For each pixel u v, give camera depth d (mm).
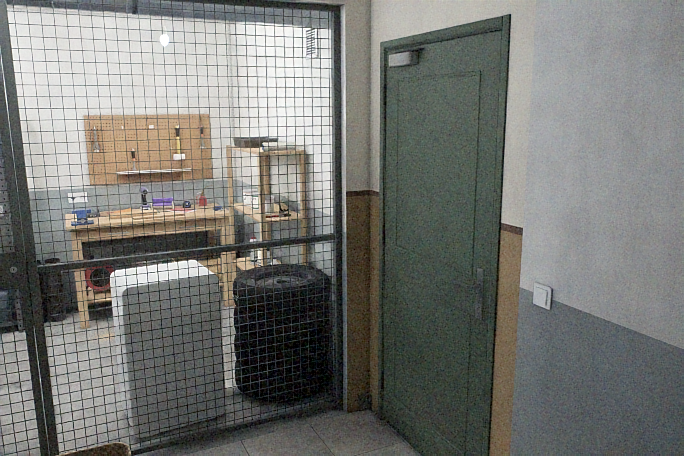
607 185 1800
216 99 5520
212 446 3099
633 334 1766
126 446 1370
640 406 1767
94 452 1365
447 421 2739
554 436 2109
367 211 3235
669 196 1618
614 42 1730
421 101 2684
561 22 1902
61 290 4955
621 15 1700
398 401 3149
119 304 3055
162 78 5278
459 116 2439
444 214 2603
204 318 3230
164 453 3039
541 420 2162
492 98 2243
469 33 2325
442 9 2472
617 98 1739
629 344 1782
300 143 4099
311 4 2943
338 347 3380
